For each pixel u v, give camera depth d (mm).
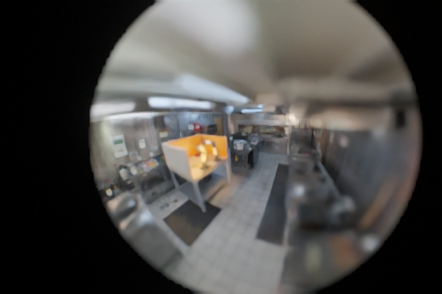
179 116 2731
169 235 977
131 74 456
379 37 151
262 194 2273
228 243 1104
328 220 712
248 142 3915
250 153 3431
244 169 2994
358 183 802
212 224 1412
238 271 693
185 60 551
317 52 497
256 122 5610
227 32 212
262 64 534
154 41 280
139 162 1619
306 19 265
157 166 1736
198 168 1742
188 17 227
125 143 1311
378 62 342
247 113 5779
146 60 311
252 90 1629
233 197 2154
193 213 1570
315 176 1515
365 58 269
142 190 1335
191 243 976
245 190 2414
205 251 909
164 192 1881
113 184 781
